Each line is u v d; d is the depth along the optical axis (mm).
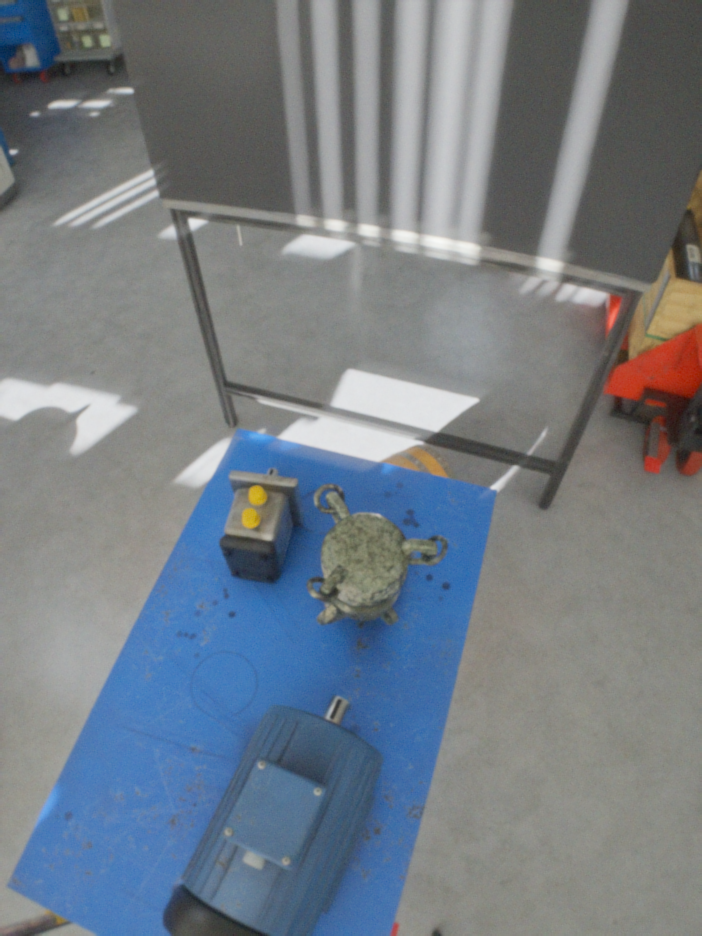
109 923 646
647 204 1019
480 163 1079
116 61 4967
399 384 2238
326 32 970
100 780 756
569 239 1137
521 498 1917
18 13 4232
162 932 641
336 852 592
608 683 1540
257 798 557
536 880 1258
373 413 2155
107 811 731
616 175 1000
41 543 1864
